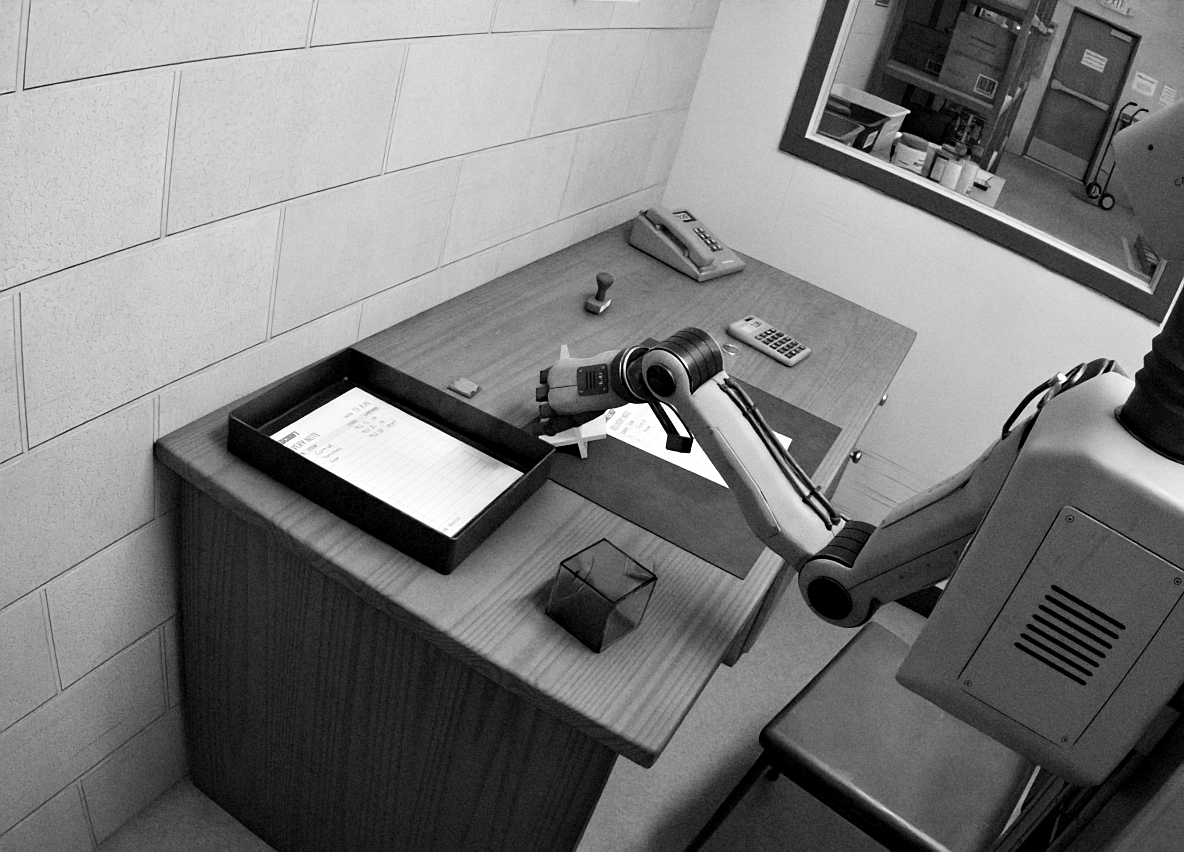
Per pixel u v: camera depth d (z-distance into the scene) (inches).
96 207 35.75
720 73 88.84
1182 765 19.34
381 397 53.27
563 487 50.72
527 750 41.92
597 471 52.65
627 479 52.71
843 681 58.83
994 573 22.44
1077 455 20.19
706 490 53.74
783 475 39.43
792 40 84.49
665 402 40.59
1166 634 19.77
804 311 81.40
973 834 49.52
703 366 39.70
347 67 46.02
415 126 53.80
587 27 66.16
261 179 44.35
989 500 30.95
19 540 39.00
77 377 38.79
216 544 47.53
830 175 87.63
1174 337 20.40
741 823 70.14
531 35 60.12
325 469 43.25
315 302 53.02
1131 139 19.69
